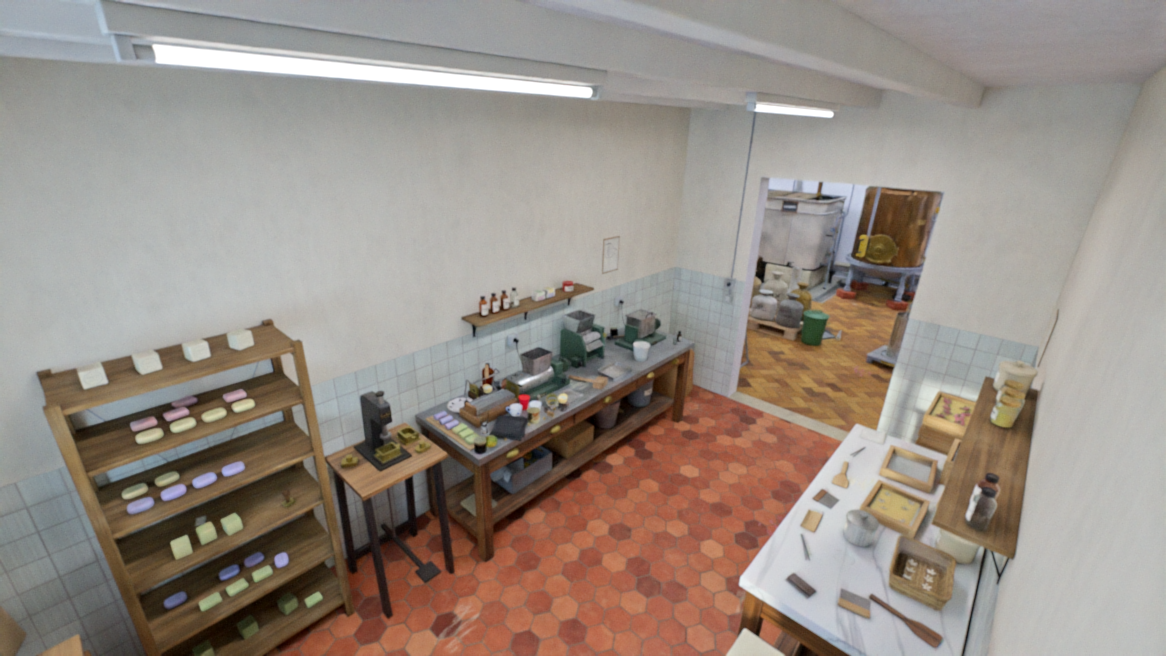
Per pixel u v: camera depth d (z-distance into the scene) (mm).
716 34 981
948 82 2527
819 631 1973
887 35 1642
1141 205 1595
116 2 800
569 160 3878
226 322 2464
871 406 5320
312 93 2474
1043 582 1125
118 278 2126
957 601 2078
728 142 4726
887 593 2108
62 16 1158
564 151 3814
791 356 6462
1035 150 3333
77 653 1831
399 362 3245
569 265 4201
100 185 2011
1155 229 1282
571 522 3682
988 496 1623
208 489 2246
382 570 2837
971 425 2260
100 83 1936
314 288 2729
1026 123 3330
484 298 3470
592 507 3831
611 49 1607
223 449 2521
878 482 2698
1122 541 756
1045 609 1033
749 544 3517
